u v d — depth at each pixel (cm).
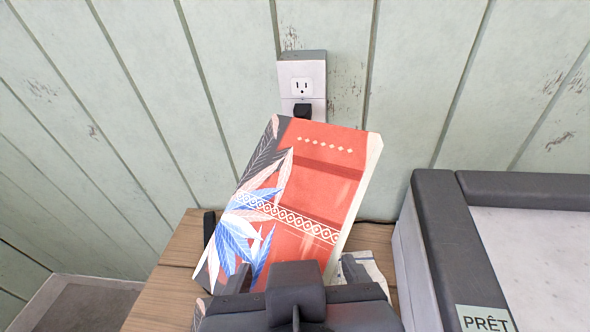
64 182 73.4
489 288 29.2
